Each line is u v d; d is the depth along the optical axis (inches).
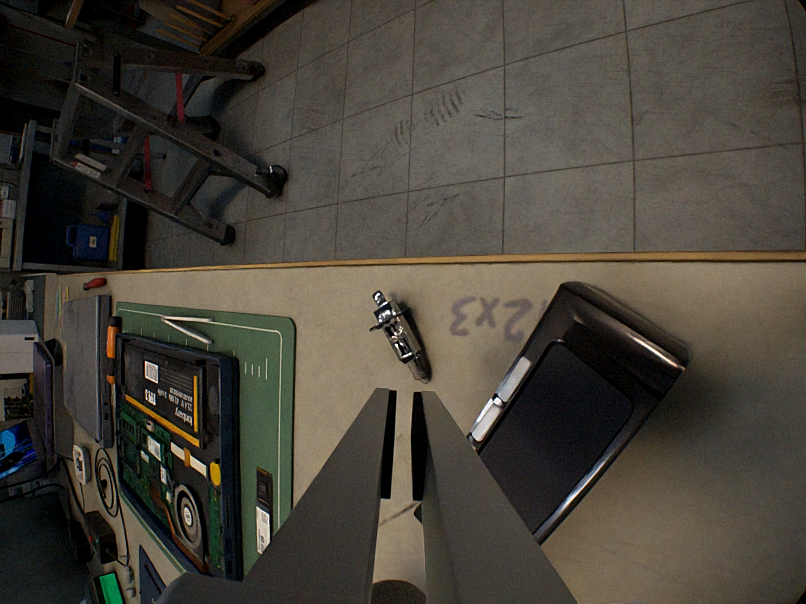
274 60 68.16
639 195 30.84
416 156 46.52
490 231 40.09
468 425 7.69
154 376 17.01
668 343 4.64
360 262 9.80
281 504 11.52
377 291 8.49
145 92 120.78
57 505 43.71
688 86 28.02
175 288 17.36
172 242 94.93
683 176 28.54
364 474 2.35
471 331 7.74
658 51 29.40
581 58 33.83
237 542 12.92
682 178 28.60
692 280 5.28
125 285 22.82
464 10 42.31
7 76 160.35
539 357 5.53
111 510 25.61
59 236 101.75
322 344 10.59
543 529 5.01
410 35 47.54
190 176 61.76
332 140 56.53
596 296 5.29
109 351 22.39
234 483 12.93
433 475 2.49
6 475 31.19
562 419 5.16
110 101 47.39
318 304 10.74
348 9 55.53
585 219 33.87
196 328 15.53
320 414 10.57
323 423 10.48
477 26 41.20
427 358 8.39
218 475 13.14
